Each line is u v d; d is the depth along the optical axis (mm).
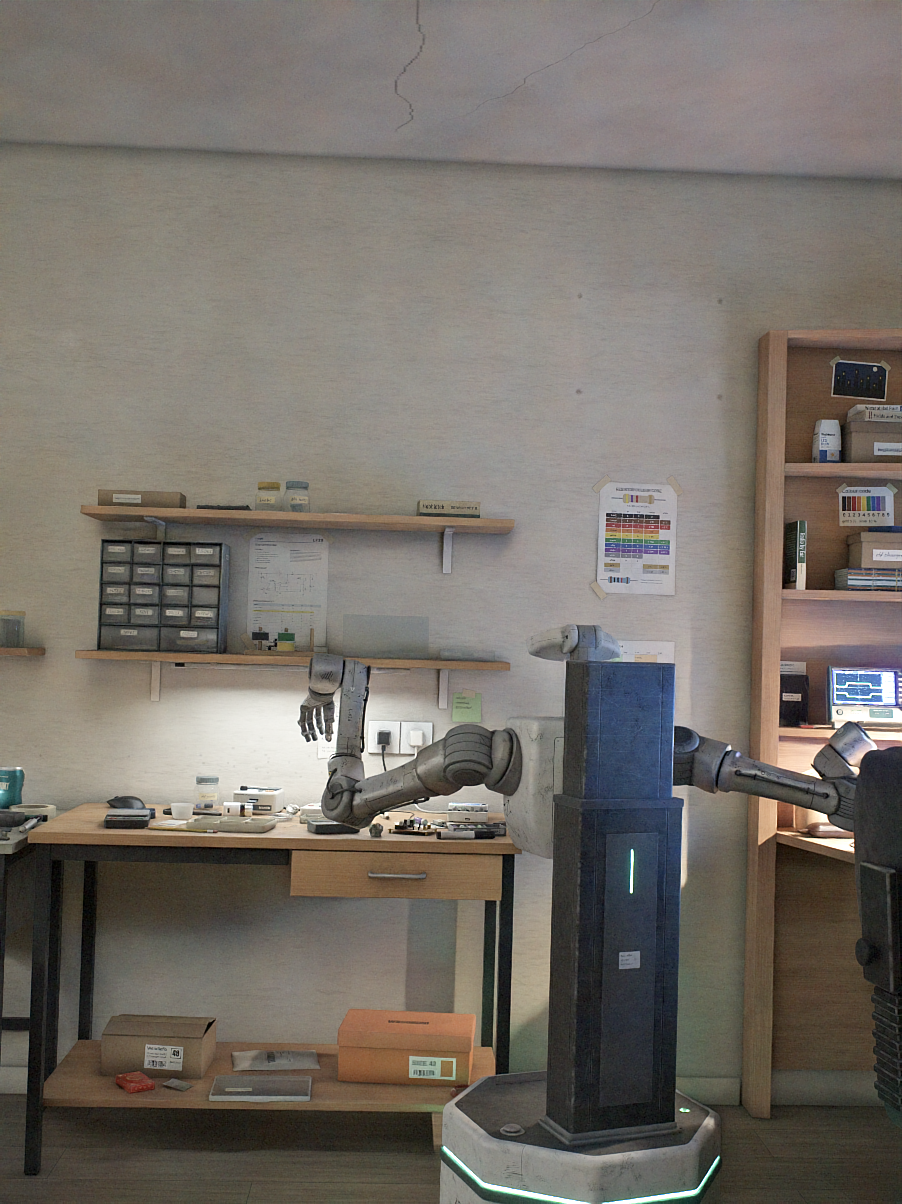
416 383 3683
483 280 3697
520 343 3697
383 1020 3358
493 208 3704
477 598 3673
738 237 3729
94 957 3567
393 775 2948
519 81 3162
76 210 3659
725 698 3693
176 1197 2949
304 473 3664
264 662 3417
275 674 3646
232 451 3658
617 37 2919
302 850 3076
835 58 2991
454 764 2783
